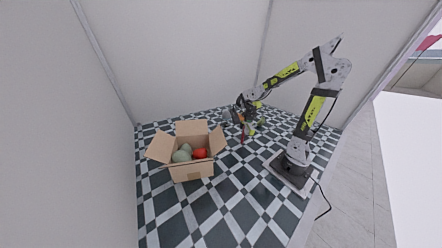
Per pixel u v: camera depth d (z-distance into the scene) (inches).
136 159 18.97
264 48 43.16
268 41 41.14
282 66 39.86
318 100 11.63
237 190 15.18
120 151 14.04
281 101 44.08
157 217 12.13
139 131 26.33
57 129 6.32
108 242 6.97
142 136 24.69
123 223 9.22
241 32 35.17
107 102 15.75
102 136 11.00
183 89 32.03
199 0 24.93
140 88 25.66
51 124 6.06
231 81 42.02
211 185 15.62
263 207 13.51
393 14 20.88
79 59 12.02
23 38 6.20
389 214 38.68
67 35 11.28
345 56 27.33
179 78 29.97
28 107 5.20
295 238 11.27
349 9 24.74
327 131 30.99
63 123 6.88
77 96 9.30
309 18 30.44
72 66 10.17
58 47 9.10
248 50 40.26
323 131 30.87
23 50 5.95
